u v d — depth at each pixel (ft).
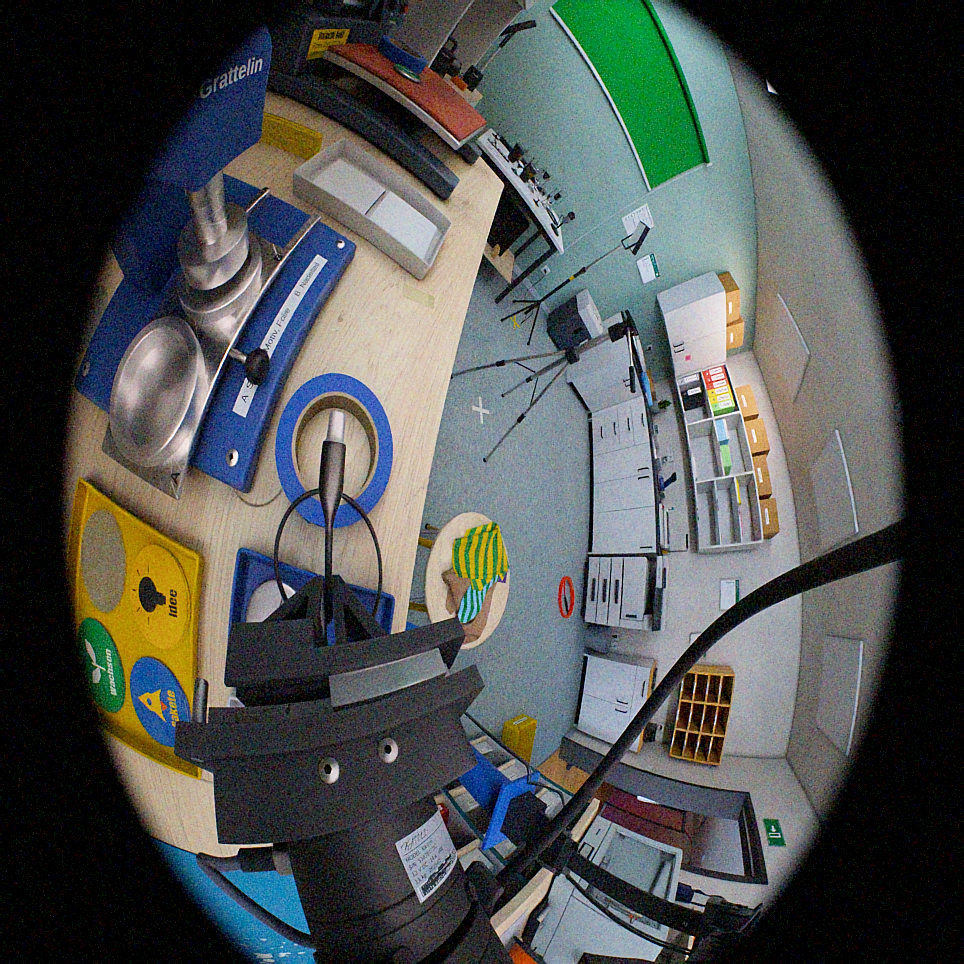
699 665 5.158
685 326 5.479
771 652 3.138
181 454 0.227
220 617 0.328
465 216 1.144
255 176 0.290
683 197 2.916
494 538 2.235
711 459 6.460
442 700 0.198
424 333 0.881
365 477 0.686
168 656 0.174
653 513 6.686
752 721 2.920
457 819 2.092
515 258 6.577
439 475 4.254
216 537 0.347
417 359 0.852
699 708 4.678
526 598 5.686
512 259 5.779
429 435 0.868
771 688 2.742
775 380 3.696
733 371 5.806
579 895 0.952
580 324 7.170
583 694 7.294
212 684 0.267
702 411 6.977
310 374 0.566
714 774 2.829
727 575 5.235
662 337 7.153
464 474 4.664
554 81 1.913
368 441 0.701
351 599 0.311
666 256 4.615
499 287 6.215
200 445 0.288
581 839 1.764
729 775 2.446
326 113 0.425
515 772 3.173
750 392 4.665
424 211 0.864
